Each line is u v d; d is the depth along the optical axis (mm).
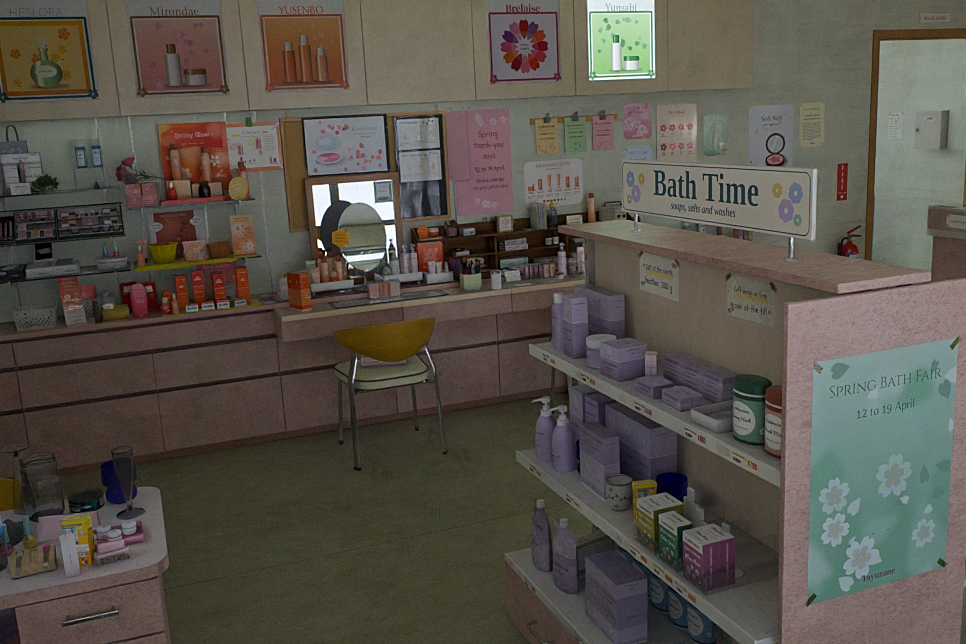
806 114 6287
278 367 4920
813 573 1820
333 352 5015
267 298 4934
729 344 2257
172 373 4726
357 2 4875
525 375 5467
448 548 3644
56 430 4573
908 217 7871
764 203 2069
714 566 2009
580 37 5369
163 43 4576
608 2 5399
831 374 1744
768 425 1845
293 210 5142
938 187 7542
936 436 1874
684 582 2062
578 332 2658
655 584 2573
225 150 4916
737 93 6060
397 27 4975
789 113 6235
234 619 3199
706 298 2324
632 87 5549
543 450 2808
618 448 2491
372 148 5228
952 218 4994
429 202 5412
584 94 5444
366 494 4215
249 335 4834
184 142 4835
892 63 7827
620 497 2420
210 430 4850
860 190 6576
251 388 4888
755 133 6165
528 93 5315
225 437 4885
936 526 1922
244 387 4874
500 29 5191
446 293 5000
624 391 2332
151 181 4845
